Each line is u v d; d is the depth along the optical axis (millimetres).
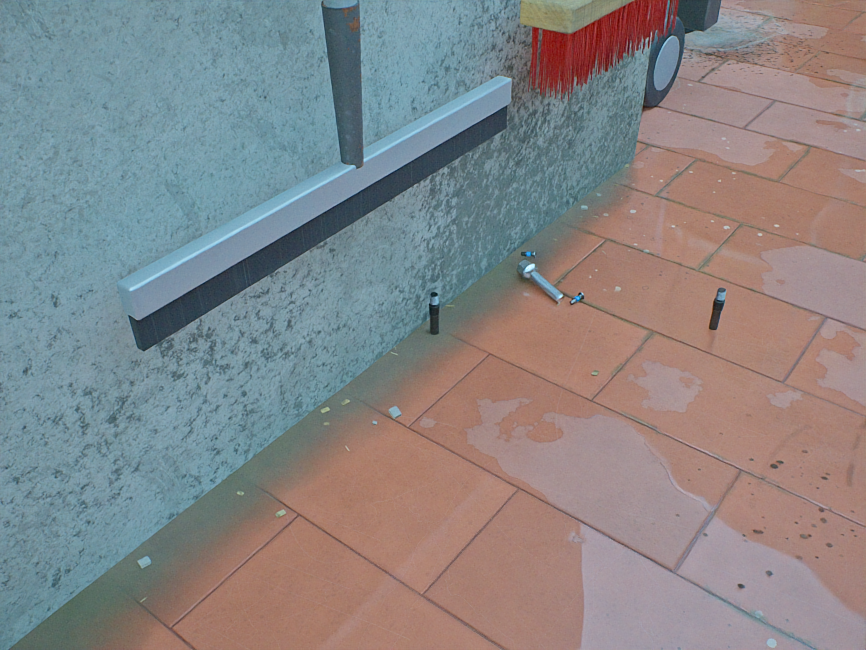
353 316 874
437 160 792
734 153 1337
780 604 694
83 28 530
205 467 778
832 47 1702
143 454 709
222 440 782
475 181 974
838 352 948
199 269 598
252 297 741
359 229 829
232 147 661
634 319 999
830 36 1752
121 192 595
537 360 942
